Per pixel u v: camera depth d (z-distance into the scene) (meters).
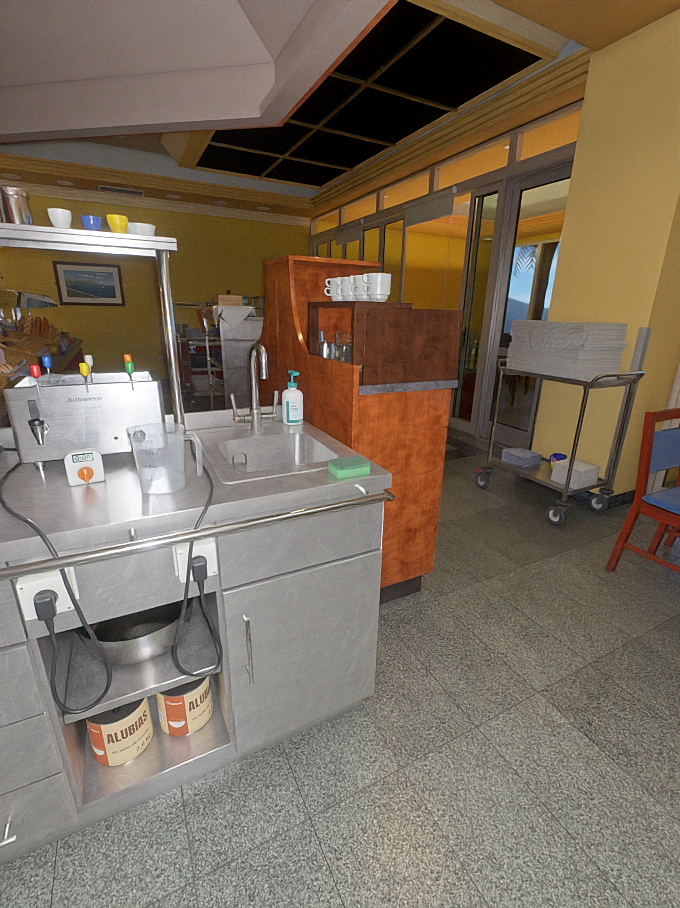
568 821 1.139
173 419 1.411
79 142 5.393
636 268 2.605
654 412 1.991
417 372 1.659
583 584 2.160
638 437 2.929
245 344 3.536
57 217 1.002
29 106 1.564
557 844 1.089
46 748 0.911
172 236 6.853
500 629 1.837
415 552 1.969
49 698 0.908
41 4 1.297
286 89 1.198
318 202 6.779
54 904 0.955
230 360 3.518
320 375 1.791
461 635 1.798
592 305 2.878
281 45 1.291
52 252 6.217
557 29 2.448
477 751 1.320
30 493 0.935
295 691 1.203
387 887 1.000
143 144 5.441
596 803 1.183
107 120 1.466
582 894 0.994
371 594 1.227
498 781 1.235
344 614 1.201
